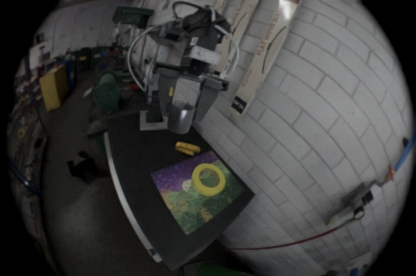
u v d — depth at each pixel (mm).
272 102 368
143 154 406
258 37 307
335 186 239
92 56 2409
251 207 558
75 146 961
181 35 309
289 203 395
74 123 1145
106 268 313
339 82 174
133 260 538
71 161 636
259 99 399
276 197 439
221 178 429
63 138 875
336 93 195
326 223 227
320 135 270
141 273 465
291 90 306
